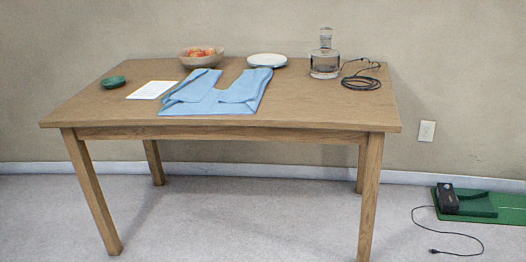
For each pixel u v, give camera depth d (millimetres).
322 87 1637
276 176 2488
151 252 1948
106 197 2287
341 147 2359
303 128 1470
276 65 1781
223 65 1846
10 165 2433
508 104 2131
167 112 1405
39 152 2385
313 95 1563
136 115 1396
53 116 1406
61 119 1382
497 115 2179
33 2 1766
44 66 2003
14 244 1944
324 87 1638
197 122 1390
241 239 2049
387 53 1982
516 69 1995
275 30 1915
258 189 2391
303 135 1490
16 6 1773
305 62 1902
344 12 1850
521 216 2306
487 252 2059
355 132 1476
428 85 2087
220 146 2369
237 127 1471
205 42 1953
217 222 2144
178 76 1725
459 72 2029
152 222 2124
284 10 1848
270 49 1981
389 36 1922
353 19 1872
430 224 2211
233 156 2414
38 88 2090
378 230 2150
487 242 2120
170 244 1998
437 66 2015
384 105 1517
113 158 2424
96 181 1671
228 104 1464
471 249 2071
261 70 1722
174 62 1893
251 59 1831
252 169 2458
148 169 2464
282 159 2423
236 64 1859
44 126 1388
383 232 2140
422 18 1854
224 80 1680
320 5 1830
